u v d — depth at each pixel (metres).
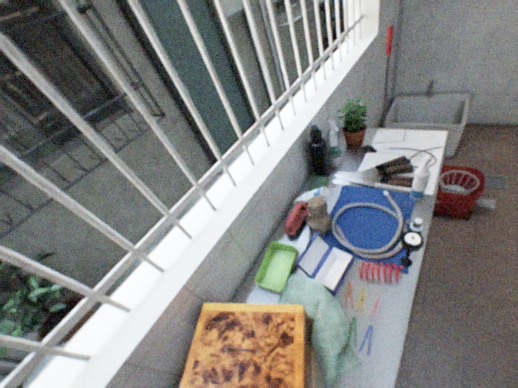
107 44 1.744
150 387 0.592
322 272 0.741
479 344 1.130
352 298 0.682
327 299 0.653
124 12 1.868
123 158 2.125
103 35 1.816
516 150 1.820
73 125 1.551
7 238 1.623
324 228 0.809
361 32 1.560
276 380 0.484
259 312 0.593
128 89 0.487
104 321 0.604
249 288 0.808
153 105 2.242
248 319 0.590
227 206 0.771
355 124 1.058
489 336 1.138
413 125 1.940
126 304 0.620
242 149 3.195
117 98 1.725
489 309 1.208
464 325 1.196
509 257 1.340
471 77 1.928
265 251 0.894
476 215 1.567
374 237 0.793
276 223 0.949
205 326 0.612
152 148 2.324
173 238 0.744
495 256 1.366
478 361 1.091
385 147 1.088
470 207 1.495
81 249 2.006
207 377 0.528
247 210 0.768
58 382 0.527
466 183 1.564
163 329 0.586
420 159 0.970
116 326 0.582
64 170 1.798
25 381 1.830
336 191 0.994
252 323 0.580
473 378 1.059
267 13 3.201
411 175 0.927
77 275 2.024
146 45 2.027
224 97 0.702
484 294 1.258
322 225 0.805
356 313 0.652
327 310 0.638
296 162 0.978
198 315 0.682
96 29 1.675
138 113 2.147
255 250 0.862
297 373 0.481
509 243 1.390
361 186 0.970
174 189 2.631
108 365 0.518
